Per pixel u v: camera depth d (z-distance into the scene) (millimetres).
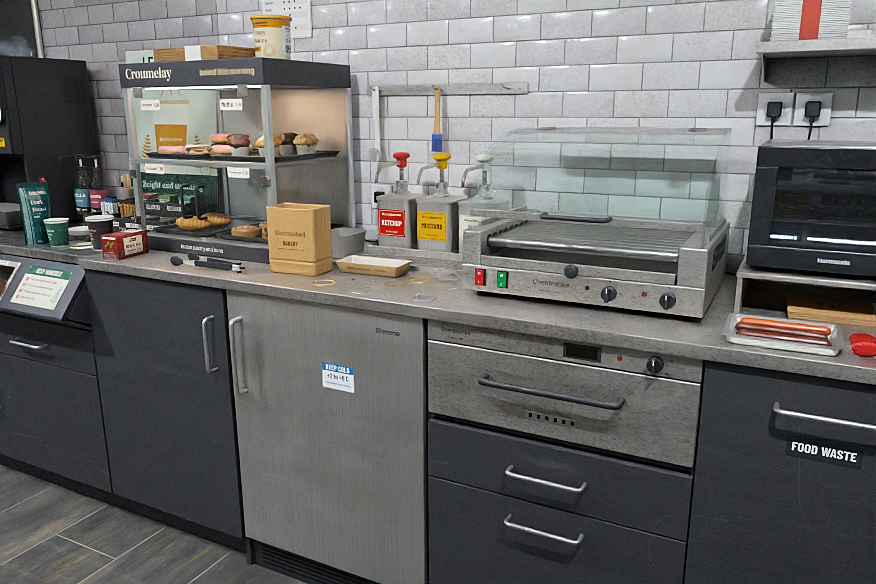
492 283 1757
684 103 1982
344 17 2421
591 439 1590
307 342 1916
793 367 1345
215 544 2372
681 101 1985
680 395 1473
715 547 1511
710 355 1412
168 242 2359
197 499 2281
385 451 1874
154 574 2220
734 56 1899
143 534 2430
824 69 1812
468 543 1815
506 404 1672
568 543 1630
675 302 1552
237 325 2024
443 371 1733
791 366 1346
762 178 1547
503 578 1788
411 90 2358
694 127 1988
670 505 1538
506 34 2173
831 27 1643
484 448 1728
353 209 2508
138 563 2274
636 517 1581
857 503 1360
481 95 2256
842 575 1403
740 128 1931
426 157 2397
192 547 2356
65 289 2297
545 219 1618
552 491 1666
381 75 2405
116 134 3073
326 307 1859
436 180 2397
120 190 2852
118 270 2188
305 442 2002
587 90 2100
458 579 1856
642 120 2046
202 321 2032
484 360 1673
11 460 2869
